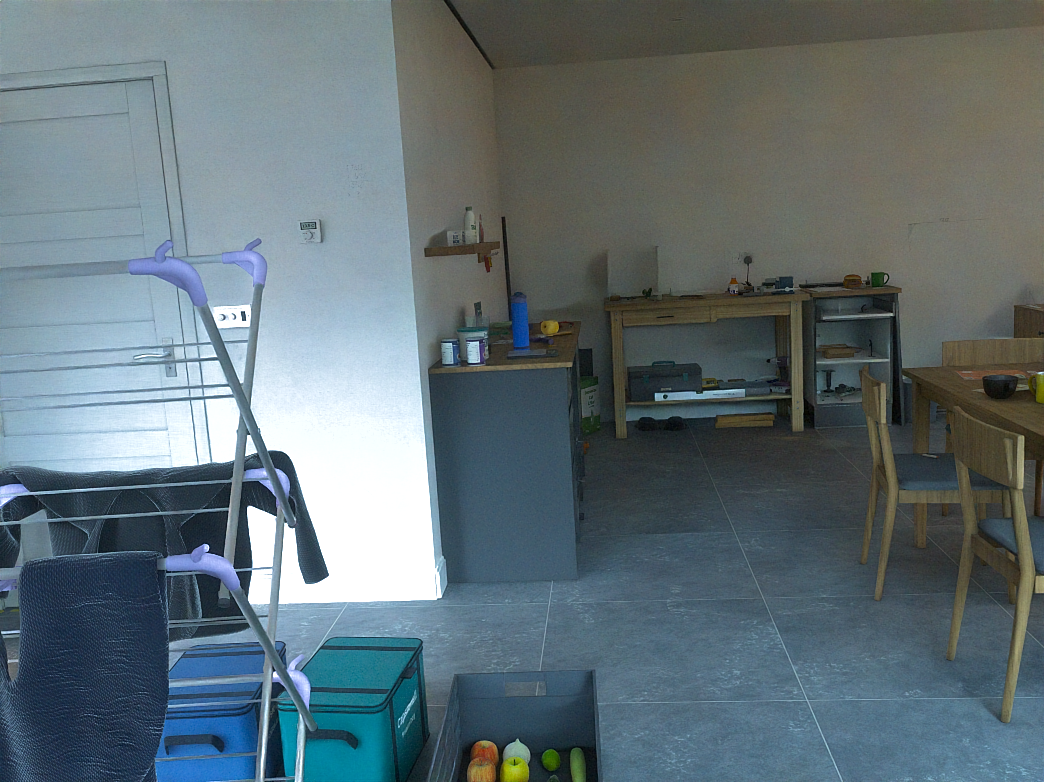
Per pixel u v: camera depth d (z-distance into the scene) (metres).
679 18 5.438
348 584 3.848
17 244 3.764
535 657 3.254
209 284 3.706
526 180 6.874
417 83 3.914
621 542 4.377
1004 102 6.502
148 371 3.804
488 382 3.833
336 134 3.565
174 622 1.720
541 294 7.002
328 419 3.754
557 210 6.890
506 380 3.825
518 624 3.536
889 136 6.604
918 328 6.803
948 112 6.544
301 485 3.811
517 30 5.509
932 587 3.639
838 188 6.692
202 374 3.770
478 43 5.815
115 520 1.862
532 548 3.934
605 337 7.013
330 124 3.561
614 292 6.952
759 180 6.730
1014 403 3.186
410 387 3.703
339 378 3.722
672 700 2.903
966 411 3.439
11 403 3.879
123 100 3.617
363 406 3.733
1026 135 6.525
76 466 3.900
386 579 3.830
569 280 6.966
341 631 3.572
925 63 6.505
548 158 6.834
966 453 2.789
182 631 1.877
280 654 2.725
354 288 3.657
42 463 3.911
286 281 3.676
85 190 3.703
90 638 1.364
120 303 3.767
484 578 3.975
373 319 3.671
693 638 3.325
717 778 2.484
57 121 3.667
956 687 2.875
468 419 3.866
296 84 3.548
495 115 6.817
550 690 2.613
